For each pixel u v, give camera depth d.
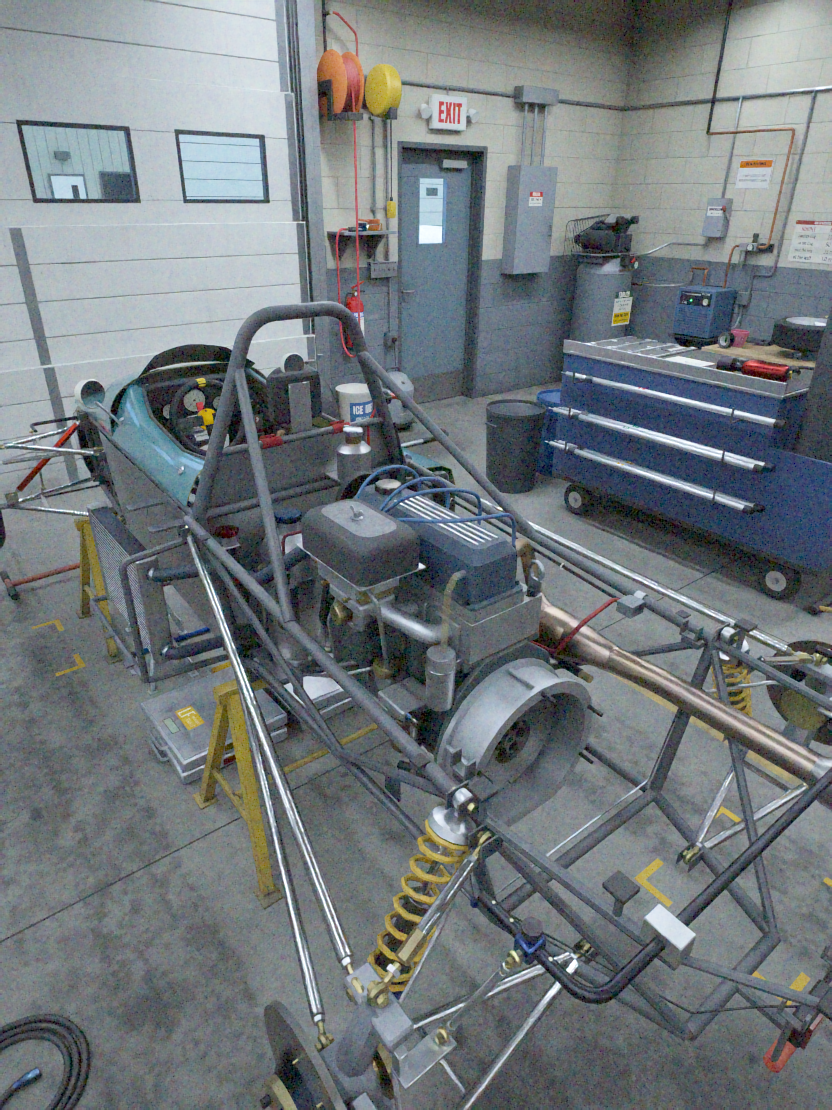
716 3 5.584
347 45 4.705
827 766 1.158
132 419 2.102
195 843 2.069
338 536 1.252
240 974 1.723
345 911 1.877
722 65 5.674
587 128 6.261
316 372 1.774
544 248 6.268
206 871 1.984
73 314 4.145
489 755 1.288
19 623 3.112
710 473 3.408
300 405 1.768
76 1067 1.524
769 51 5.383
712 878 1.978
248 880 1.959
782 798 1.451
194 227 4.380
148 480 1.959
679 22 5.846
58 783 2.274
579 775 2.325
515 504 4.362
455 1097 1.492
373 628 1.577
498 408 4.577
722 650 1.358
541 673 1.401
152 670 2.675
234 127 4.354
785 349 5.709
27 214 3.868
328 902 0.942
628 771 1.524
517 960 0.768
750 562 3.696
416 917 0.982
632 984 1.047
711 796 2.249
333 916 0.927
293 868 1.995
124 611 1.985
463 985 1.704
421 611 1.397
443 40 5.113
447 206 5.809
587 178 6.483
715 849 2.066
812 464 3.014
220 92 4.233
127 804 2.198
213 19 4.113
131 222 4.198
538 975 1.130
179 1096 1.489
